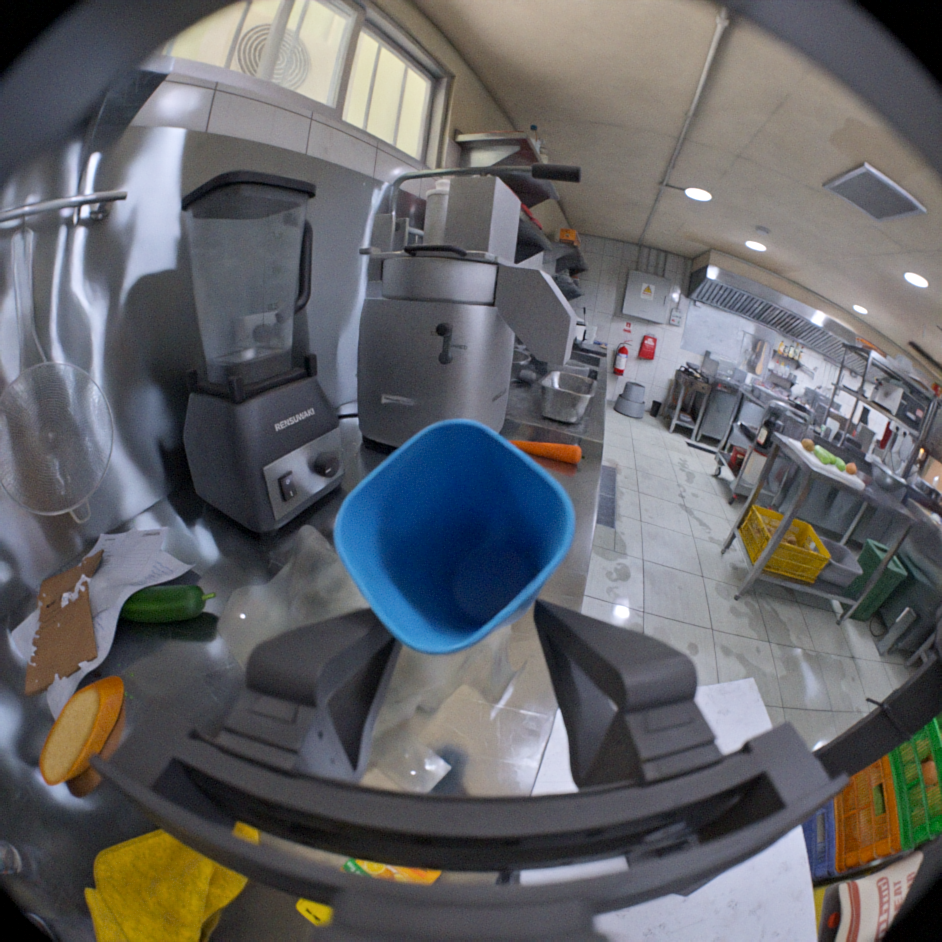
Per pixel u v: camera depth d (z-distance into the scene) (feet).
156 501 1.469
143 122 0.492
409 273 1.642
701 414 11.259
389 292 1.781
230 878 0.288
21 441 0.571
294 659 0.210
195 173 0.936
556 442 2.645
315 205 1.794
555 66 2.040
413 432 2.089
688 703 0.185
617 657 0.228
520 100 3.038
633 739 0.167
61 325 0.681
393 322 1.815
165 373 1.339
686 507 7.412
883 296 3.486
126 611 0.802
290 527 1.492
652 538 6.261
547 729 0.832
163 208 0.900
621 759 0.174
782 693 3.033
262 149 1.189
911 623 2.445
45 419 0.731
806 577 4.139
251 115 0.980
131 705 0.592
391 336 1.857
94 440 1.023
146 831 0.293
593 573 5.341
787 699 2.921
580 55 1.712
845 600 3.661
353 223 2.203
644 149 3.678
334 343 2.584
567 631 0.315
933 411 3.263
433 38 1.552
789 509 3.826
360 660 0.273
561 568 1.452
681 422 11.765
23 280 0.401
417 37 1.431
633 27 0.991
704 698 1.348
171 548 1.220
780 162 2.116
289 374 1.402
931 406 3.275
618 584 5.141
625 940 0.358
